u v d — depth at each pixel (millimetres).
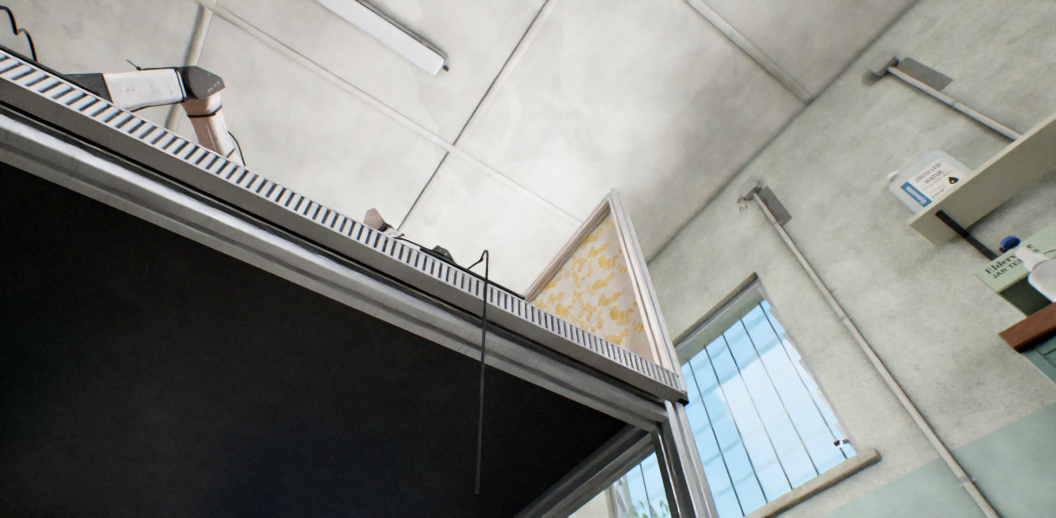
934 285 1787
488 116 2697
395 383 933
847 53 2537
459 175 2895
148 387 929
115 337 855
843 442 1823
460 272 807
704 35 2477
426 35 2458
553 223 3091
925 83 2169
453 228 3101
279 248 695
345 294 745
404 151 2805
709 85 2618
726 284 2611
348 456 1063
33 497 1126
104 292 799
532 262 3259
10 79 590
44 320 830
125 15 2389
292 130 2724
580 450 1062
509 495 1159
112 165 635
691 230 3041
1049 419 1409
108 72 2537
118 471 1079
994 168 1622
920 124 2103
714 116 2715
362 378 924
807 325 2124
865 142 2285
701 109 2692
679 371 1035
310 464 1077
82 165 620
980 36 2064
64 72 2536
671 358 1057
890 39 2428
